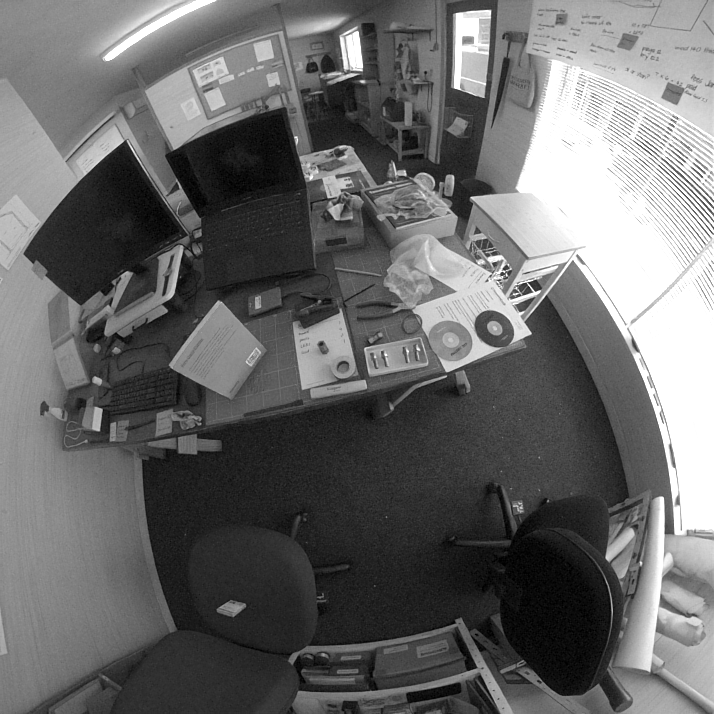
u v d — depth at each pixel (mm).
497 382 1312
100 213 411
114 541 746
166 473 1234
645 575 277
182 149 468
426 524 1042
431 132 2206
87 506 682
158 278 717
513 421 1207
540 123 914
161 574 915
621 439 988
